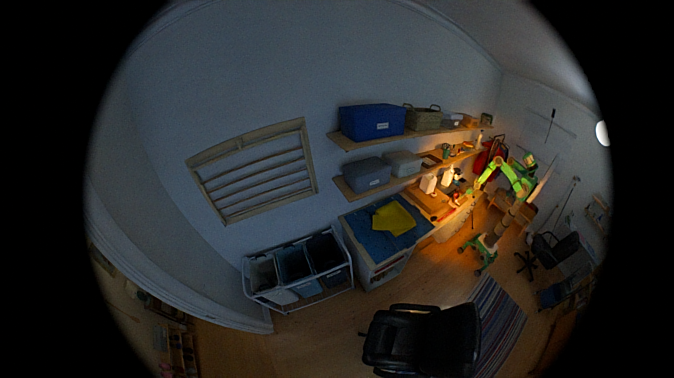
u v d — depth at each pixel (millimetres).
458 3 311
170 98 353
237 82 534
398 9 529
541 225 1428
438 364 464
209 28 254
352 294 1619
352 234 1272
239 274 1246
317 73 696
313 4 404
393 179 1103
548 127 941
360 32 607
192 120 503
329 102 833
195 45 272
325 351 1090
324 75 719
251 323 947
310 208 1243
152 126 348
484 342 800
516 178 851
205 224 854
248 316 961
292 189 1070
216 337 968
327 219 1406
